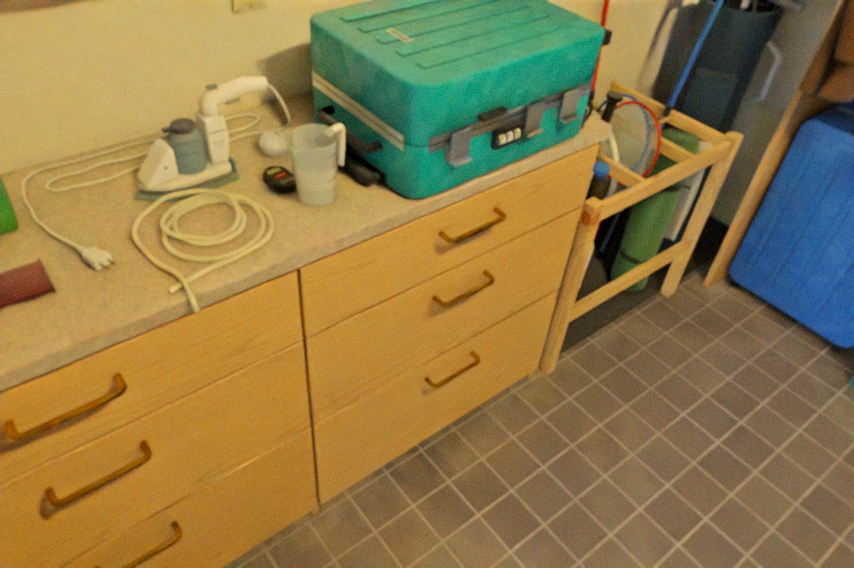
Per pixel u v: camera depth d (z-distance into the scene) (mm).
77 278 960
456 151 1114
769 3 2005
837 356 2126
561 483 1724
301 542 1565
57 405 915
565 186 1430
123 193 1118
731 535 1647
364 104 1129
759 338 2165
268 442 1281
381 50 1088
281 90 1391
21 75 1075
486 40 1145
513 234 1409
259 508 1398
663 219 2058
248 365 1123
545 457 1778
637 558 1587
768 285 2212
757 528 1665
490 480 1717
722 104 2023
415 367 1471
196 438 1139
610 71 2106
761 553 1617
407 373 1467
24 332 878
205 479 1222
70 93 1136
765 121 2348
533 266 1546
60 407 920
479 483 1708
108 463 1041
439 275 1324
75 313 909
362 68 1091
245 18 1253
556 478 1733
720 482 1756
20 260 980
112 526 1134
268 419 1238
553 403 1915
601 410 1907
